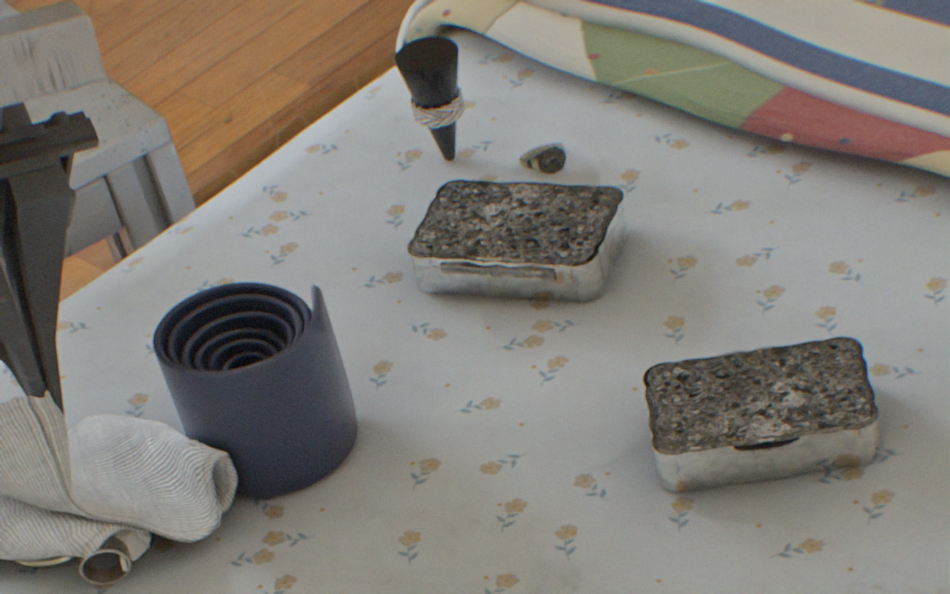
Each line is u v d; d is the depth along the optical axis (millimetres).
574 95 1148
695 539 928
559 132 1129
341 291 1077
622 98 1139
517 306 1046
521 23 1171
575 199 1054
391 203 1116
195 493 977
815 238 1042
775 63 1099
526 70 1172
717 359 962
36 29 837
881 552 901
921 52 1083
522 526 950
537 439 984
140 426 1003
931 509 910
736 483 944
